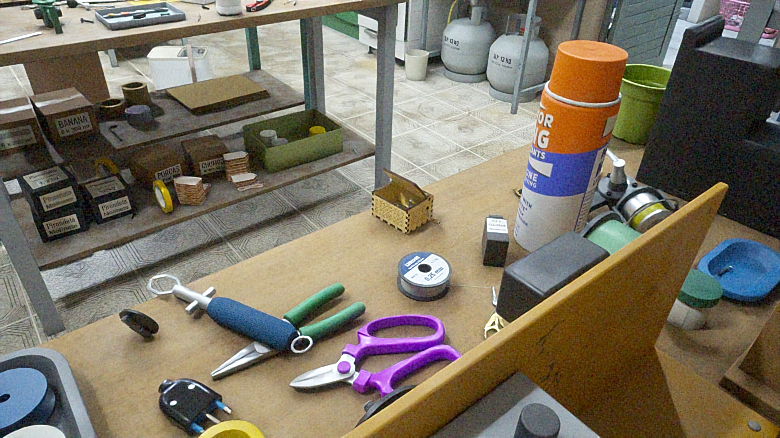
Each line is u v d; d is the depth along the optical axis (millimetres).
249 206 2251
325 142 2137
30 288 1523
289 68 3657
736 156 704
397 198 744
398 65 3784
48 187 1590
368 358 518
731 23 4978
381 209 701
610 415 460
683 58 705
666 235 375
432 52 3639
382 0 1788
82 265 1906
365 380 480
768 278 612
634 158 883
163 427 450
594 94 539
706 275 568
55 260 1590
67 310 1722
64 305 1740
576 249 345
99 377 489
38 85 2612
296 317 541
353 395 482
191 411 446
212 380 491
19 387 445
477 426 276
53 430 414
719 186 419
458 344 537
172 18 1446
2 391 441
